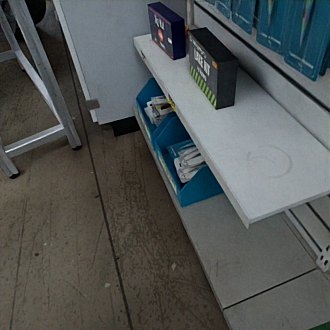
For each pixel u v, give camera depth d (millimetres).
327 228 705
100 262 951
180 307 846
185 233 1009
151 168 1225
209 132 675
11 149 1142
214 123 696
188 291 876
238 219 868
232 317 687
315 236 762
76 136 1274
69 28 1002
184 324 815
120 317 835
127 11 1032
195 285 887
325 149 621
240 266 770
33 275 931
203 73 747
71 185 1181
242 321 680
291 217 848
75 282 910
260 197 544
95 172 1223
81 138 1376
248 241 818
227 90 703
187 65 891
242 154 622
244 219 531
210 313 832
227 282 743
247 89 788
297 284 732
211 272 763
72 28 1005
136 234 1015
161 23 897
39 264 956
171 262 940
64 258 966
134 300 865
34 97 1632
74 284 906
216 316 826
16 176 1218
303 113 666
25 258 972
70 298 877
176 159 986
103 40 1067
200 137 665
